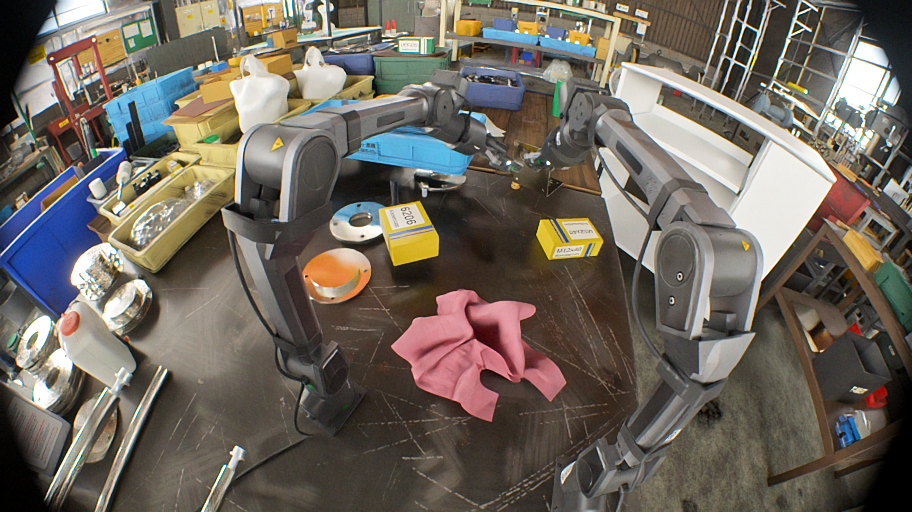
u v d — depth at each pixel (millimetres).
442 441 448
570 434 459
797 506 611
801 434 850
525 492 392
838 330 874
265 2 5319
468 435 457
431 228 654
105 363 356
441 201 896
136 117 983
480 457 432
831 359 661
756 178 807
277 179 228
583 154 506
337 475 392
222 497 291
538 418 480
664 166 250
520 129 1350
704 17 5043
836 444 502
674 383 210
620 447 276
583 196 974
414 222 665
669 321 209
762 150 871
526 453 437
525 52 5432
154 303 564
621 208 1743
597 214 907
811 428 856
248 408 444
